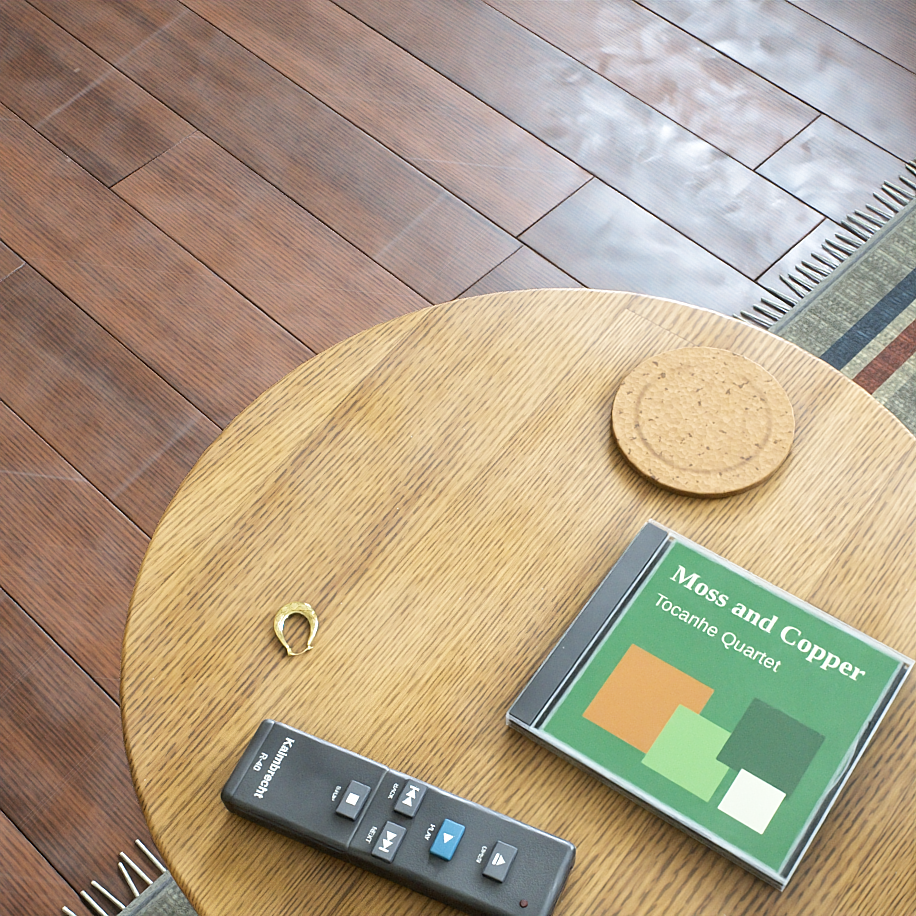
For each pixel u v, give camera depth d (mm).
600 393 713
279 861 586
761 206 1504
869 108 1583
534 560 662
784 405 703
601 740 605
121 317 1423
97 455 1335
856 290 1437
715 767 599
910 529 671
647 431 695
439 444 697
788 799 591
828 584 656
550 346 729
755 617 636
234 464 690
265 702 624
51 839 1139
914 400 1364
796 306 1426
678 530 671
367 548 665
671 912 576
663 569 649
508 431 701
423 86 1600
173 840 591
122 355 1398
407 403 710
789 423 697
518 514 675
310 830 574
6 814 1151
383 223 1491
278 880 582
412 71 1613
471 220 1493
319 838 573
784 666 624
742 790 593
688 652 627
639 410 701
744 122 1572
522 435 699
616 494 681
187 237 1480
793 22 1658
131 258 1464
